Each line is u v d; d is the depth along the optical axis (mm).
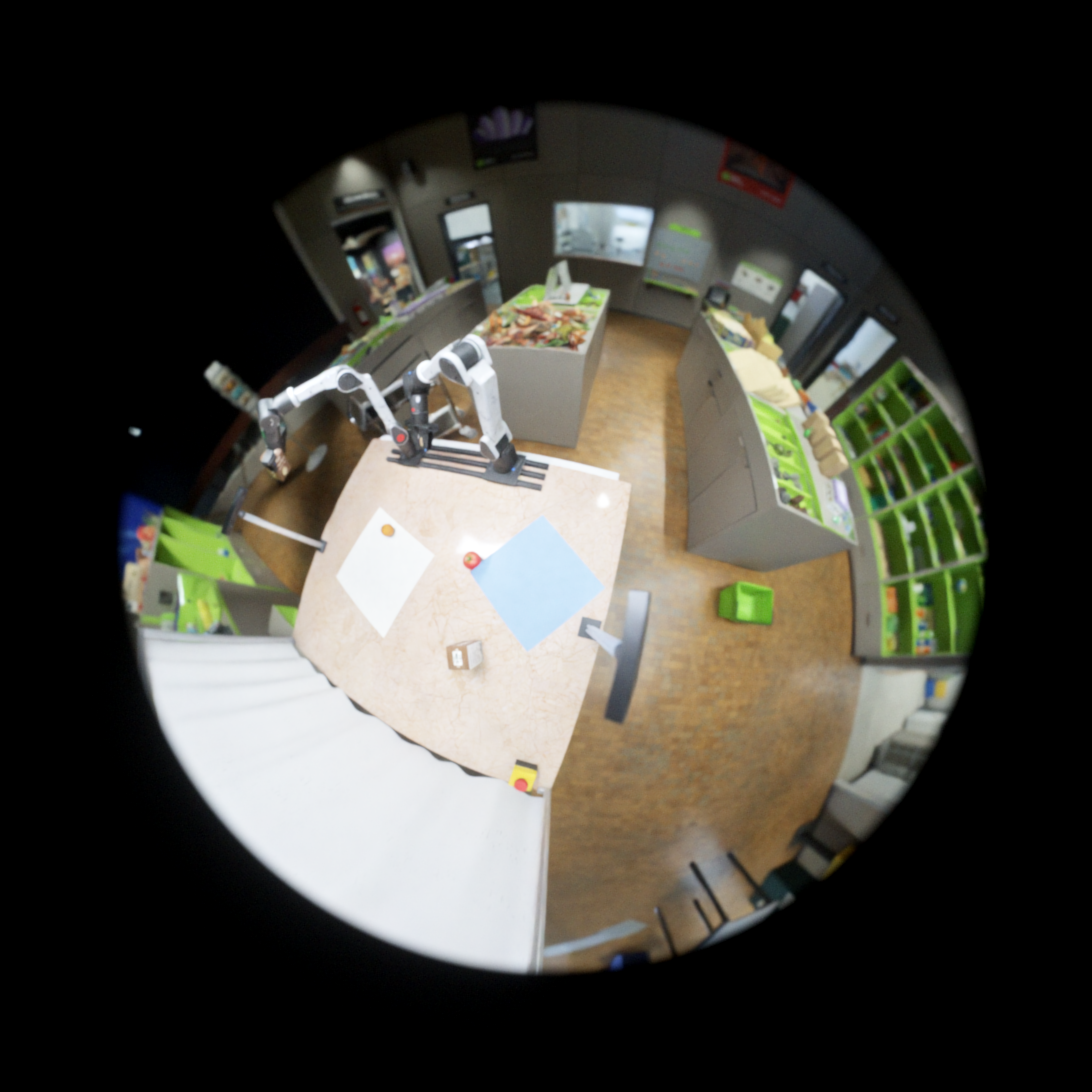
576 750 1144
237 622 543
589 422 1983
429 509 731
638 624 245
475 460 766
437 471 782
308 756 209
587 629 574
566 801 991
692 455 1710
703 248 1402
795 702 1066
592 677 1318
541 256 2238
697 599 1452
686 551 1570
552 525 701
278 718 236
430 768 414
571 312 1220
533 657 579
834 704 945
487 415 477
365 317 1959
